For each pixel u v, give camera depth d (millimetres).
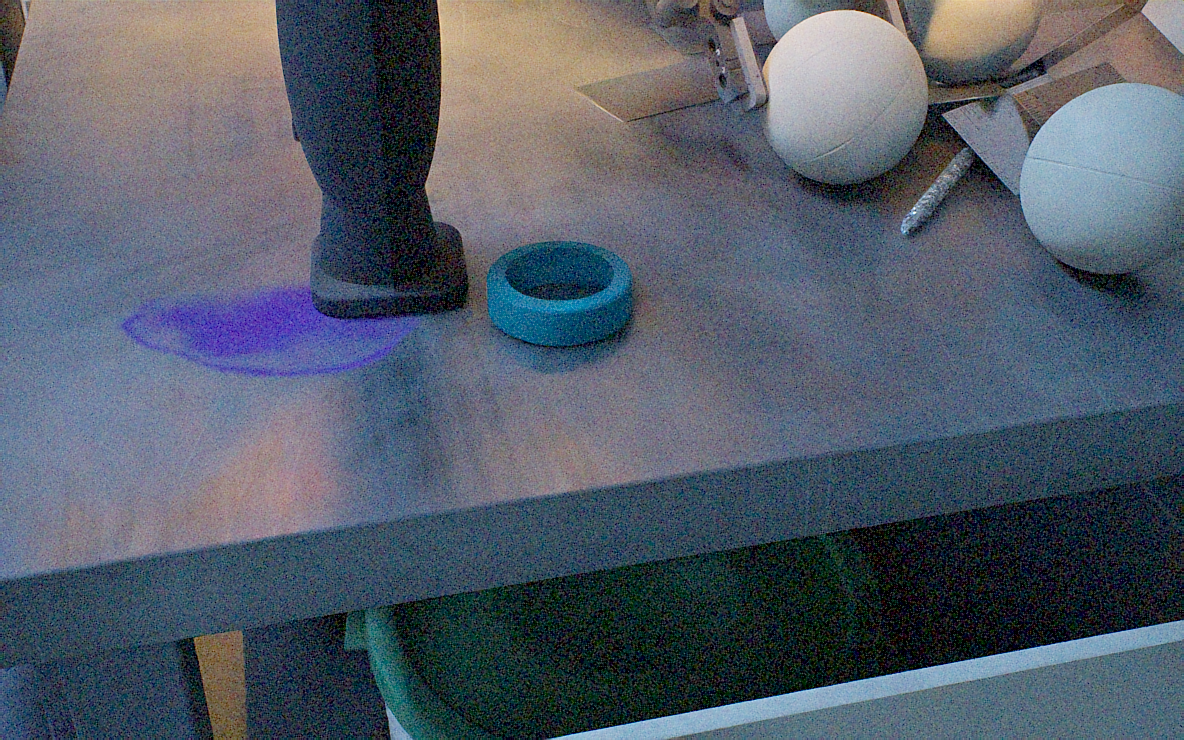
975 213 595
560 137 660
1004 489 478
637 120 678
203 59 743
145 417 463
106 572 404
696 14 586
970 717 429
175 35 773
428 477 437
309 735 1219
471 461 444
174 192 607
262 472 438
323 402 472
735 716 407
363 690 1264
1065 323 518
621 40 773
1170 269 554
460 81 719
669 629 805
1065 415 468
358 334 509
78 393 475
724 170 630
